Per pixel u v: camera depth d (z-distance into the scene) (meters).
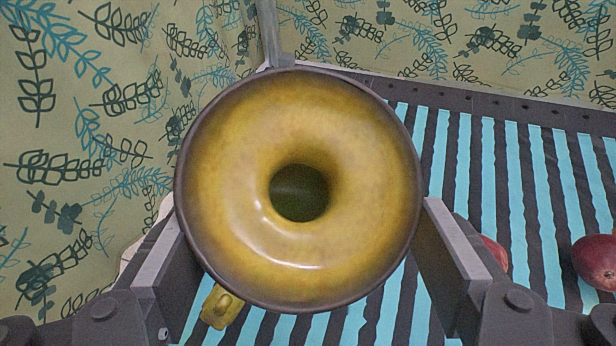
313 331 0.389
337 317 0.397
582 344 0.065
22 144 0.299
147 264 0.081
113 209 0.413
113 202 0.409
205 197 0.097
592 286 0.384
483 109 0.610
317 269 0.103
